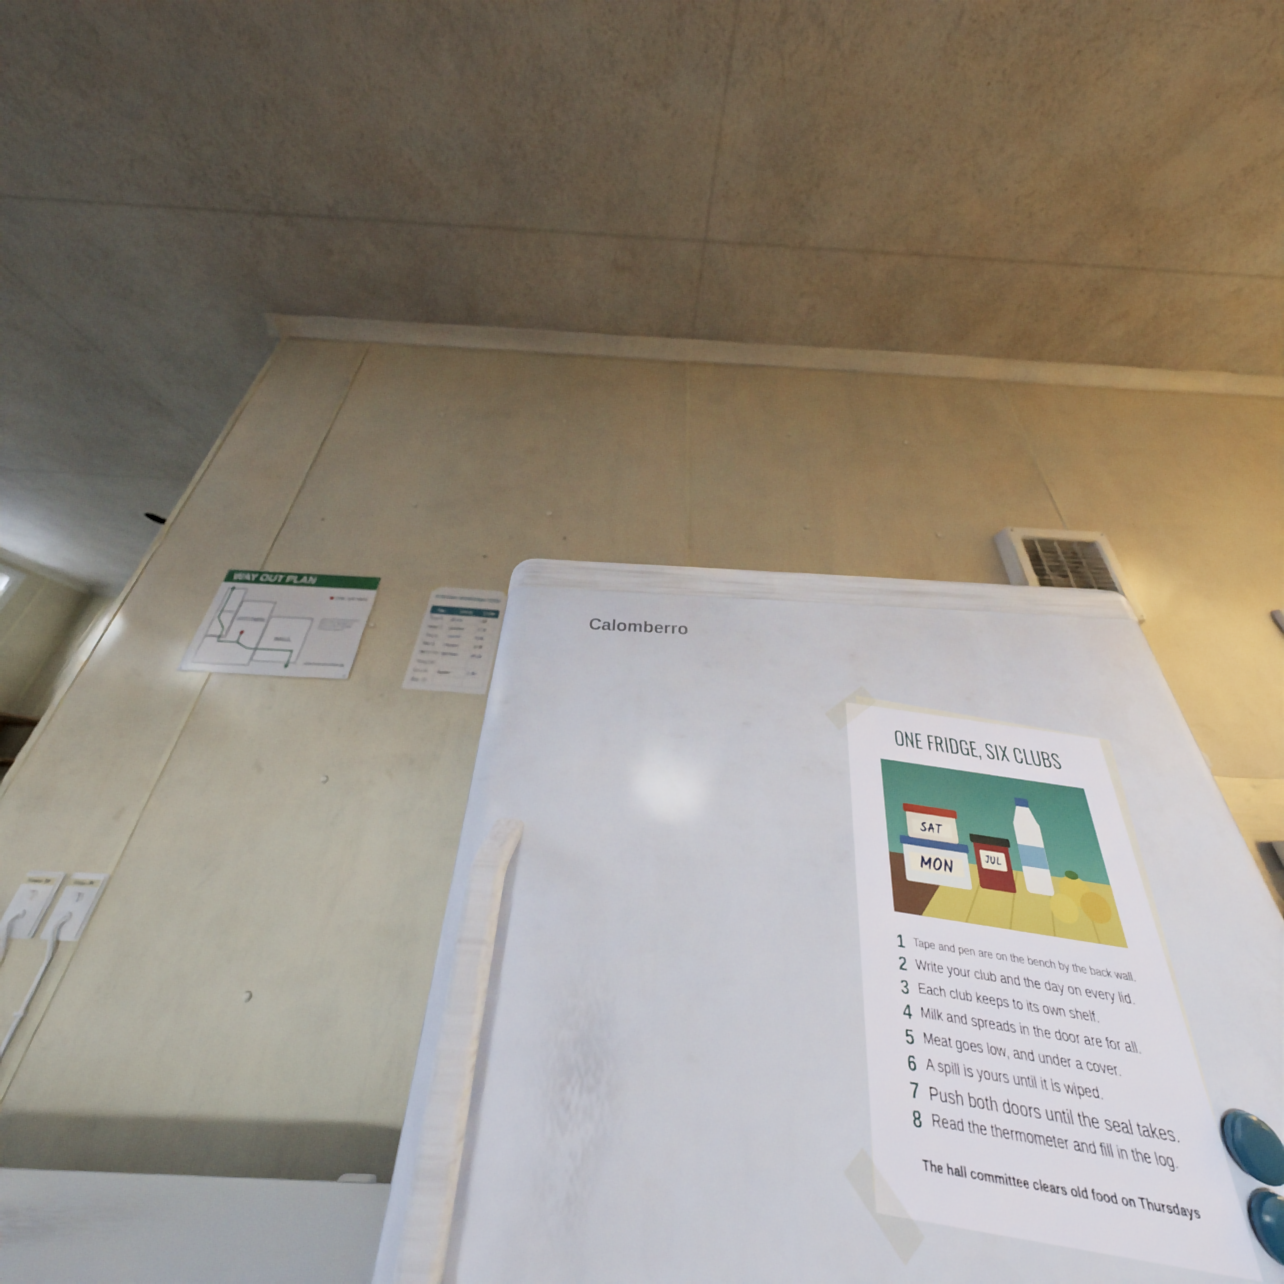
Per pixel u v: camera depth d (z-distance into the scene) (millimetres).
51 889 840
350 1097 738
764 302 1435
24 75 1052
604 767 325
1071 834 316
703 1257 225
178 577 1145
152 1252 485
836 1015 268
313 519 1237
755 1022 265
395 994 798
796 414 1485
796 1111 249
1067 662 374
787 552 1242
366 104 1071
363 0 933
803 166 1136
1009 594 400
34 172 1217
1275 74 968
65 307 1552
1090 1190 239
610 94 1038
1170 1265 229
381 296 1471
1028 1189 238
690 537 1254
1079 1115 252
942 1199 236
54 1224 511
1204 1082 260
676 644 369
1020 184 1149
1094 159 1101
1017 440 1466
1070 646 381
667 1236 227
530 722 337
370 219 1280
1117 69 971
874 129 1071
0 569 3150
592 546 1229
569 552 1218
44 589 3401
